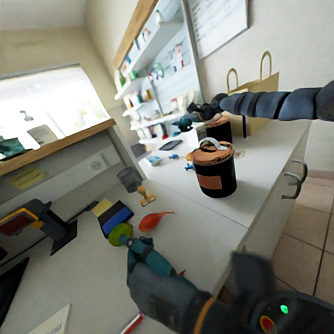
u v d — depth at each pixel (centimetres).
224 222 28.0
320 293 57.0
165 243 29.2
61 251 40.8
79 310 24.4
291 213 88.9
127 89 200.1
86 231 44.6
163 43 127.0
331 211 81.1
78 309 24.6
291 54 78.9
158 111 207.9
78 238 43.0
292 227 81.8
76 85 233.4
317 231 75.4
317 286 58.9
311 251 69.3
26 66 196.1
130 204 48.2
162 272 16.4
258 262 8.7
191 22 106.5
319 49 70.9
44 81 208.2
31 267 39.9
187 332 12.0
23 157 39.5
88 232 43.7
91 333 20.8
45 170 51.7
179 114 132.6
